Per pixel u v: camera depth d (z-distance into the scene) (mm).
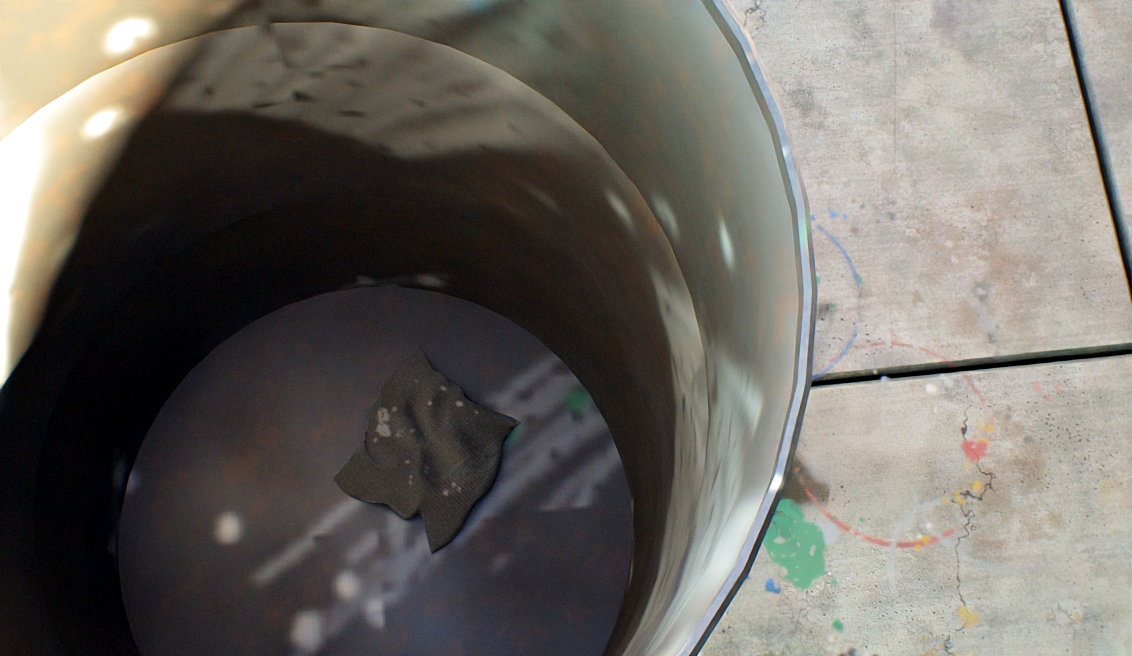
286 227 842
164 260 796
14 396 715
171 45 618
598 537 930
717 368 540
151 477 930
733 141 451
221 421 943
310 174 775
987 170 1065
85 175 665
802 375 396
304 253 891
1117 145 1075
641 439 822
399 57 637
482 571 920
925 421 1004
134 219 733
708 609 377
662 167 547
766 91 422
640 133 550
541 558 924
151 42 602
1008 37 1099
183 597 908
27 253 667
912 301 1027
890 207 1052
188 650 898
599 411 955
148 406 919
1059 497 991
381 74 657
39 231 665
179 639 900
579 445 948
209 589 910
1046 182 1063
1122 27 1106
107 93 620
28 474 746
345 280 956
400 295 975
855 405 1005
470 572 920
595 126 590
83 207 684
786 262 418
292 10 602
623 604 894
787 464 388
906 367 1017
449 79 644
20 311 689
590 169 635
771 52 1087
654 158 551
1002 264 1042
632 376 804
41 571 758
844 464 992
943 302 1031
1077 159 1070
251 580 913
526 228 777
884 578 969
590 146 618
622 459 938
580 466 944
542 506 934
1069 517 987
